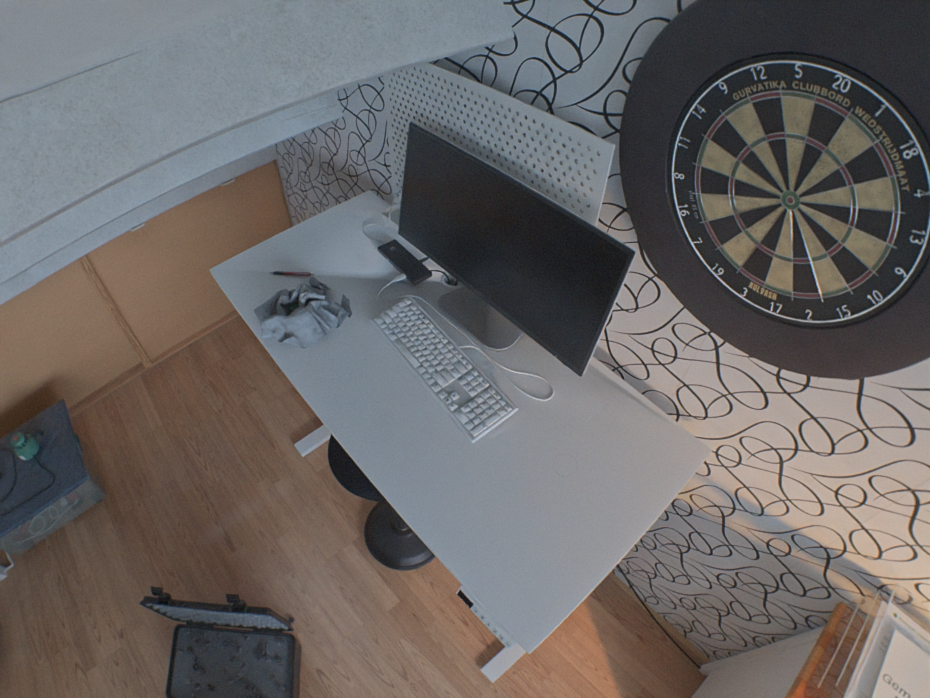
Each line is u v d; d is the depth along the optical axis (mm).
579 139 938
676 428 1135
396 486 1037
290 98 750
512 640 858
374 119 1570
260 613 1424
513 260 1129
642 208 931
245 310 1353
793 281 757
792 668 1048
